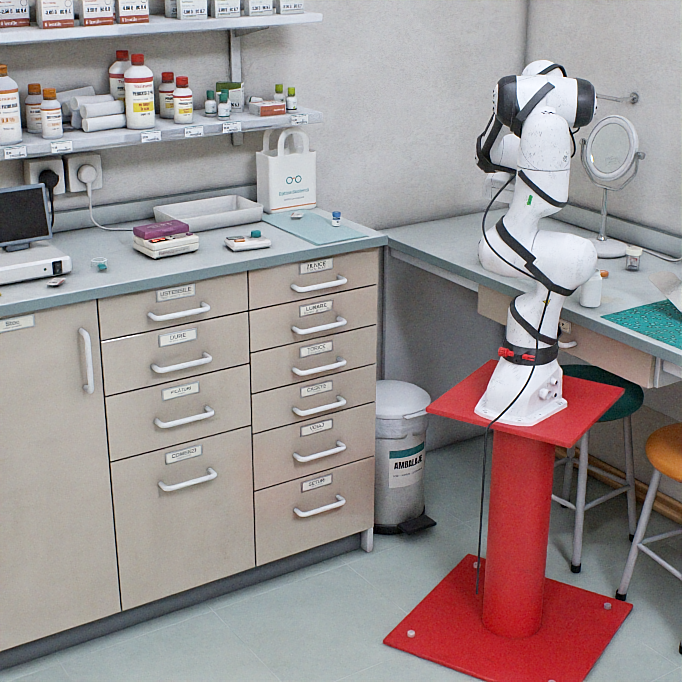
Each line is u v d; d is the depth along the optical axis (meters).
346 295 2.792
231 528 2.815
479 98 3.401
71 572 2.598
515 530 2.632
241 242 2.636
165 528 2.705
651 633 2.776
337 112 3.141
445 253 3.120
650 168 3.122
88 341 2.402
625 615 2.827
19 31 2.415
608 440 3.471
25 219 2.475
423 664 2.664
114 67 2.674
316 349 2.790
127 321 2.484
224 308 2.611
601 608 2.854
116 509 2.614
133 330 2.499
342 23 3.064
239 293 2.621
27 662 2.659
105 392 2.507
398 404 3.095
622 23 3.102
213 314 2.599
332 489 2.958
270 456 2.814
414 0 3.168
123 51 2.671
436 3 3.212
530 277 2.450
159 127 2.676
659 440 2.710
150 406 2.581
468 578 2.982
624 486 3.108
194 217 2.768
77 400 2.475
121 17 2.545
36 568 2.544
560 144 2.342
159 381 2.574
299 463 2.871
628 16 3.080
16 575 2.521
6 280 2.391
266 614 2.849
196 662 2.666
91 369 2.426
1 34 2.382
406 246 3.201
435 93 3.306
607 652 2.706
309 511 2.892
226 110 2.751
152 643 2.734
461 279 3.105
